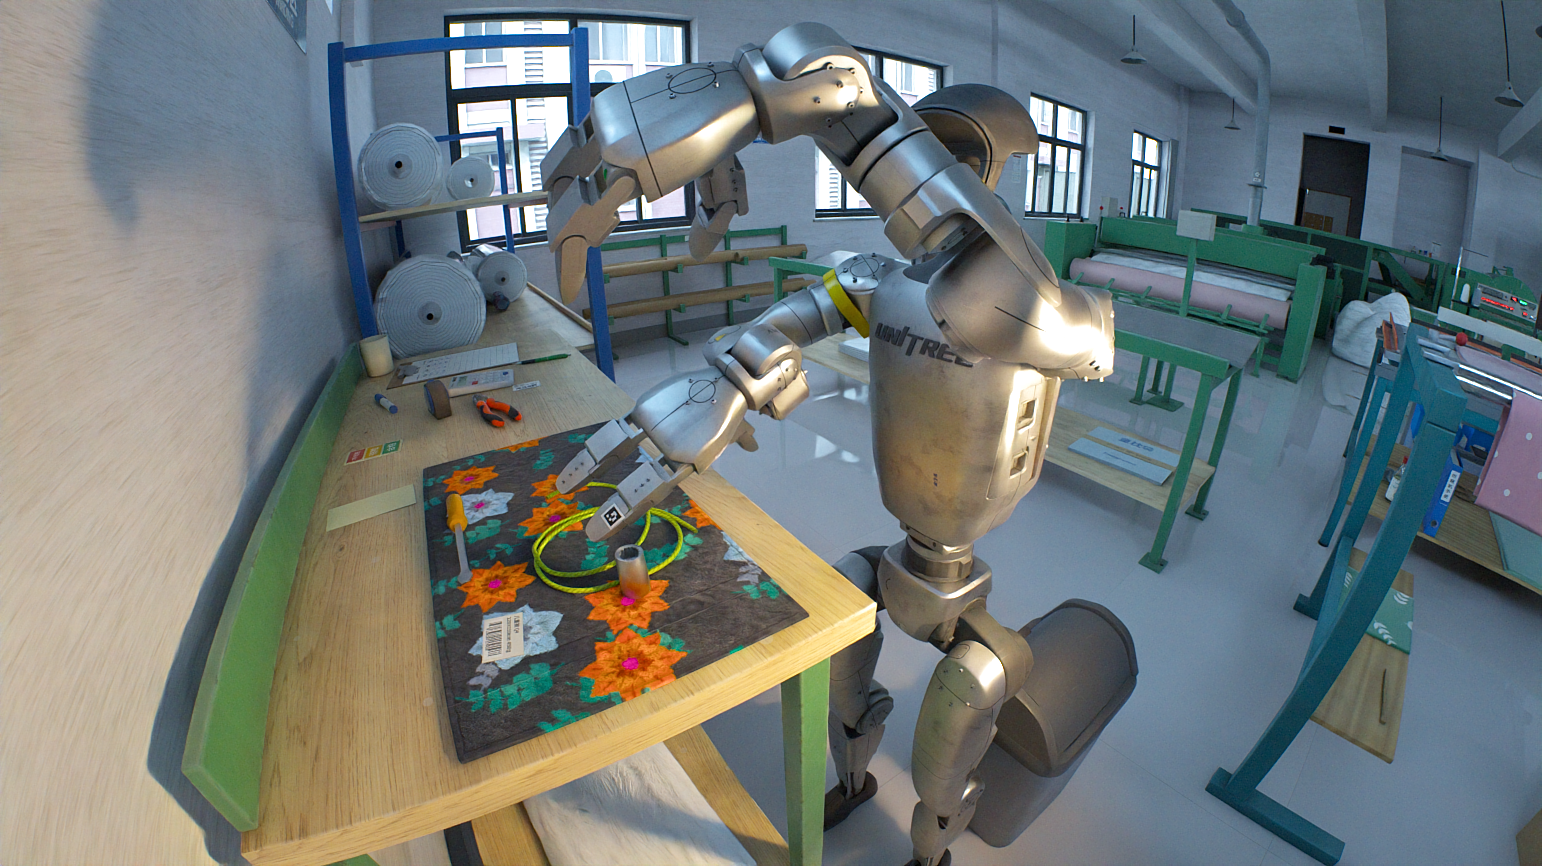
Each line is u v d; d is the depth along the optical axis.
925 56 5.329
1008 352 0.312
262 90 0.699
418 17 2.765
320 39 1.164
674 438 0.448
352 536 0.597
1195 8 5.096
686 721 0.426
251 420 0.607
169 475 0.355
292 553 0.524
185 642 0.308
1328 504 2.023
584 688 0.417
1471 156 4.995
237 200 0.611
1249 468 2.399
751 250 4.613
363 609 0.479
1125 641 0.906
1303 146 8.324
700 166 0.270
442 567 0.552
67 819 0.085
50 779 0.087
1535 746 0.582
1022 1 5.883
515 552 0.586
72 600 0.171
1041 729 0.752
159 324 0.367
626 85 0.272
